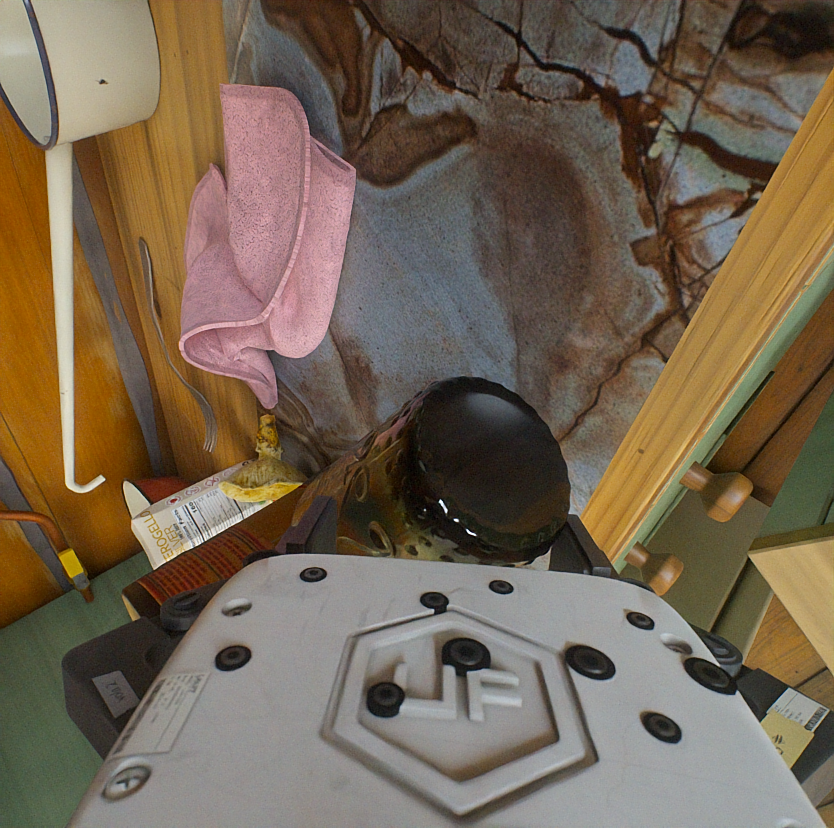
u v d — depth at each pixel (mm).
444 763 66
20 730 508
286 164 227
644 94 128
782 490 332
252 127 231
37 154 383
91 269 455
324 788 61
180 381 486
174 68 276
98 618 599
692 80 120
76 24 242
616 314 156
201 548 248
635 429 170
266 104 222
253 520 263
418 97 175
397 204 201
